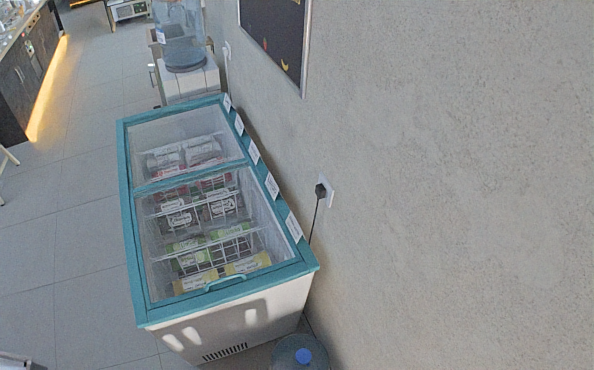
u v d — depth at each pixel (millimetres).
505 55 311
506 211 372
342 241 952
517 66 300
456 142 436
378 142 640
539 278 331
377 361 904
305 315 1653
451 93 417
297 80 925
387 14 487
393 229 669
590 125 233
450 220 490
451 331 536
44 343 1587
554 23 237
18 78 2872
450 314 532
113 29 4856
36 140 2918
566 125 261
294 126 1071
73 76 3830
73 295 1818
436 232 532
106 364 1538
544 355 327
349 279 972
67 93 3525
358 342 1023
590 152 239
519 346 373
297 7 775
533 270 340
